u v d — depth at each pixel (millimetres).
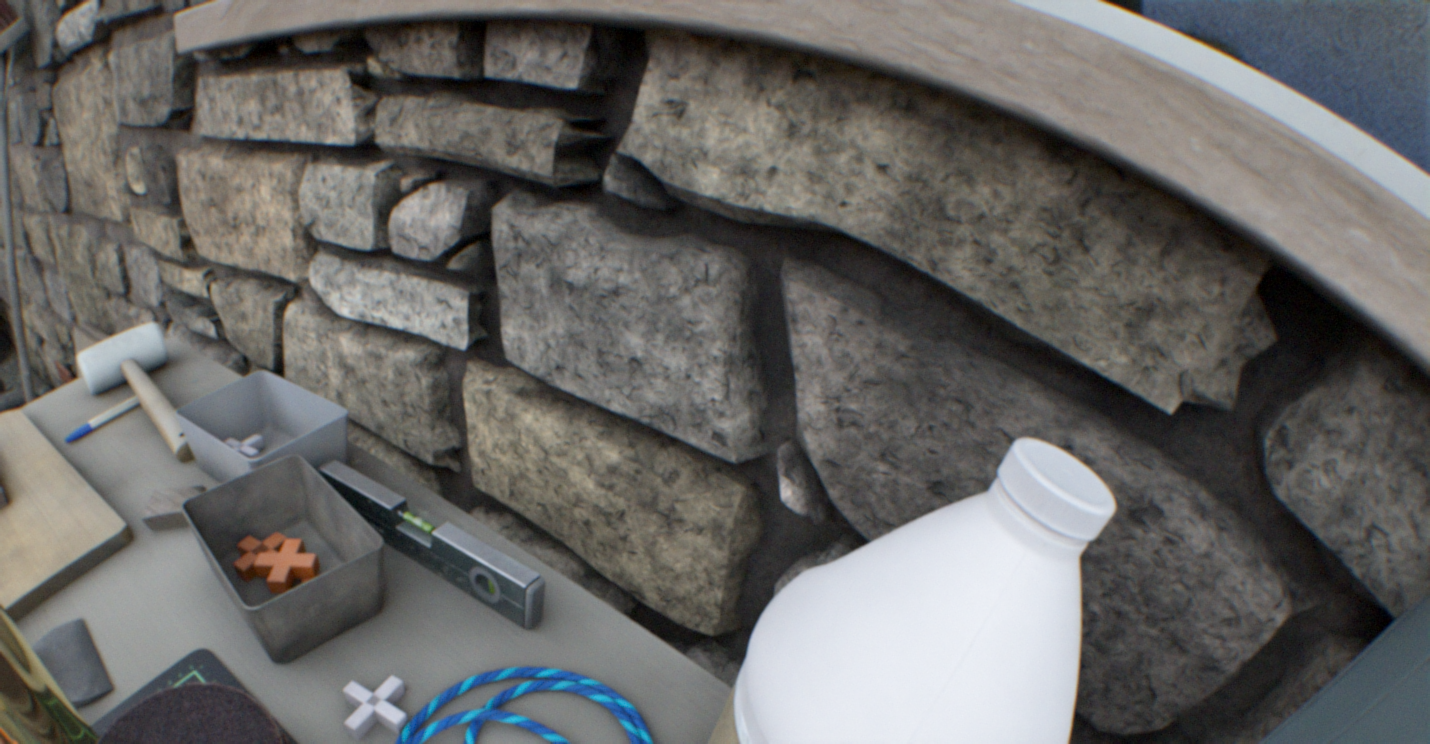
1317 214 132
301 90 468
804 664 241
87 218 1008
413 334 664
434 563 517
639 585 626
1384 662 204
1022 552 187
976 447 357
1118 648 356
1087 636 368
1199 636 310
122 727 328
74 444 602
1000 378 332
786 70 267
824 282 363
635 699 476
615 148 400
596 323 466
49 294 1481
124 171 792
